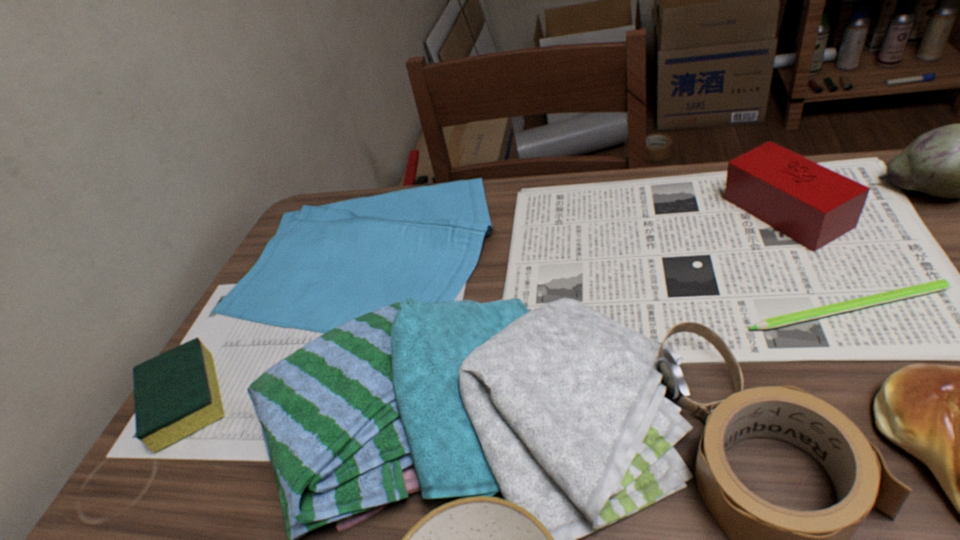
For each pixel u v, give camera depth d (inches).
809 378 17.68
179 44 27.83
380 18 50.92
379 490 16.35
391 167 52.37
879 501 14.24
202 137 29.16
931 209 21.87
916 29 74.04
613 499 15.64
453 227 25.66
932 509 14.33
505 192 28.61
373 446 16.71
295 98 37.47
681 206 24.89
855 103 76.48
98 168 23.39
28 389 20.44
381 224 27.50
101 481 20.34
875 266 20.27
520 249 24.96
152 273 25.88
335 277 26.16
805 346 18.44
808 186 21.26
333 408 17.43
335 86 42.68
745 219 23.43
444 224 25.95
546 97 36.19
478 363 16.54
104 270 23.52
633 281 22.12
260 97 33.88
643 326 20.40
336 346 19.46
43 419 20.93
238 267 28.53
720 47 71.48
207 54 29.68
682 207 24.82
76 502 19.88
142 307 25.30
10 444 19.80
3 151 19.85
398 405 16.95
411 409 16.54
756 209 23.11
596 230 24.86
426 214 28.45
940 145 20.77
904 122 71.26
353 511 16.24
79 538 18.78
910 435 14.83
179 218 27.52
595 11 81.42
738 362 18.60
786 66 77.19
